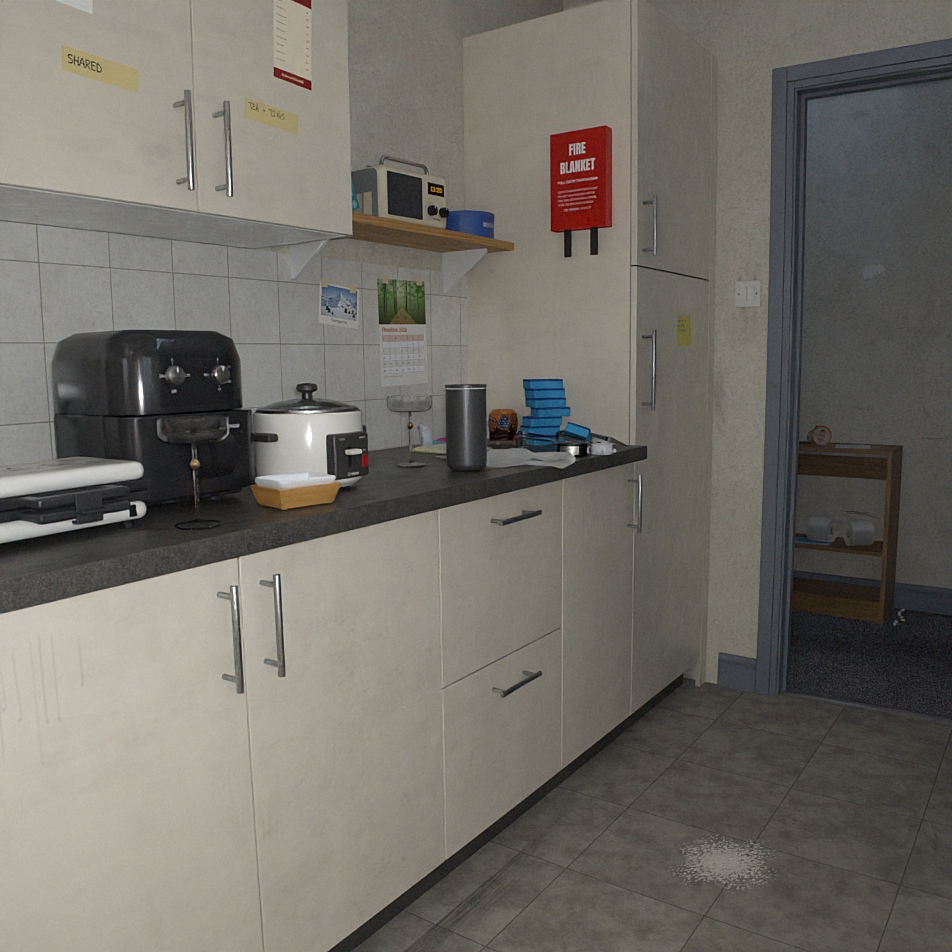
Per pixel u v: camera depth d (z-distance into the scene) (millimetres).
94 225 1614
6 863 1031
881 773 2369
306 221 1716
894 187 3751
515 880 1914
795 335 2811
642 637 2592
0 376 1546
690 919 1761
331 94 1745
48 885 1079
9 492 1117
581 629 2257
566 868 1957
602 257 2435
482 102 2596
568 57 2416
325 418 1575
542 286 2557
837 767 2414
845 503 4043
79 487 1214
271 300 2063
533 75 2486
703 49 2689
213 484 1467
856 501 4013
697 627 2982
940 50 2412
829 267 3953
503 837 2093
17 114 1230
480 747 1897
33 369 1596
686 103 2600
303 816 1456
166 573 1156
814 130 3911
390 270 2408
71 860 1104
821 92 2673
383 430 2431
